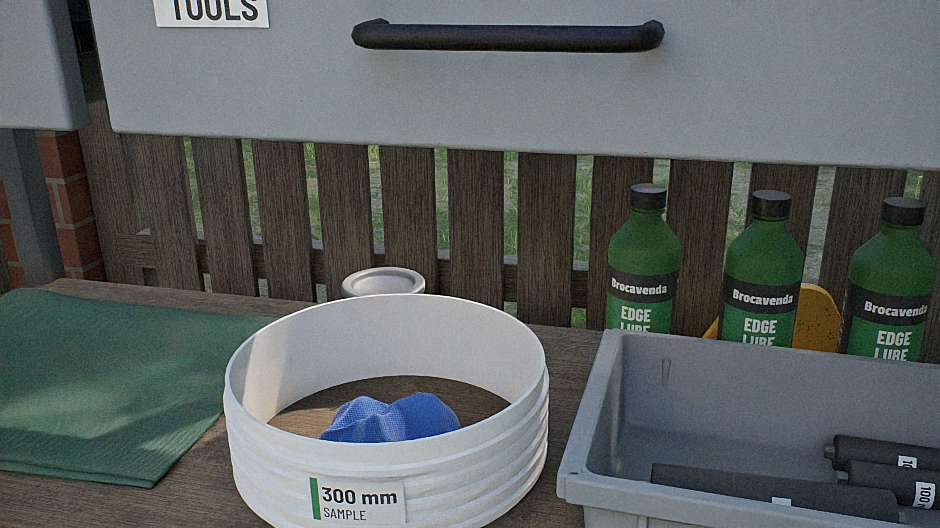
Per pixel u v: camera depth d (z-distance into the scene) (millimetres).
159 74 467
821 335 1076
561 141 421
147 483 732
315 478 625
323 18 430
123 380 907
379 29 383
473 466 646
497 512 675
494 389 875
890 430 736
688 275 1242
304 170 1361
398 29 381
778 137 393
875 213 1142
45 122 500
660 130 406
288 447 632
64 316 1036
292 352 847
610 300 859
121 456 764
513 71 414
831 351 1080
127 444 784
